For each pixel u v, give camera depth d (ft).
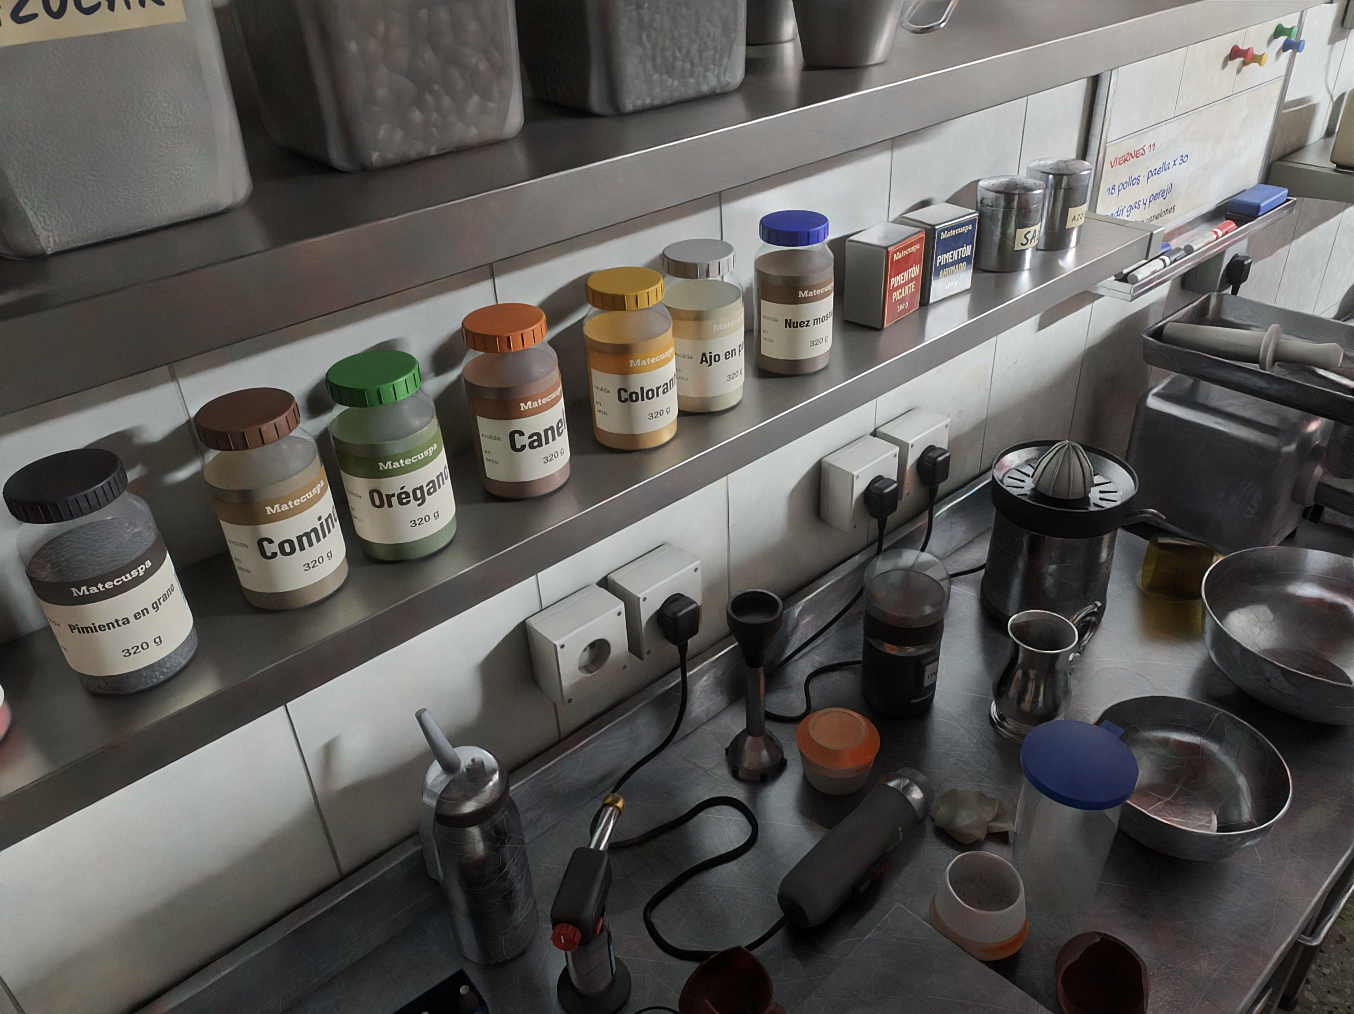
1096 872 3.399
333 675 2.249
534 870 3.505
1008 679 3.819
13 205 1.326
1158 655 4.256
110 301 1.277
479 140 1.771
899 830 3.426
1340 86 6.152
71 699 2.074
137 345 1.317
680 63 1.950
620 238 2.958
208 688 2.083
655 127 1.860
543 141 1.811
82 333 1.270
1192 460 5.180
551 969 3.195
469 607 2.438
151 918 2.768
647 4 1.853
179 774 2.660
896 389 4.204
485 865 2.969
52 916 2.570
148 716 2.023
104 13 1.308
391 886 3.222
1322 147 6.077
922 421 4.222
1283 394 4.675
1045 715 3.785
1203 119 4.981
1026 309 3.659
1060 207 3.864
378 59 1.605
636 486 2.664
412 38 1.619
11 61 1.269
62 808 1.947
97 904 2.642
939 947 3.054
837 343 3.335
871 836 3.359
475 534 2.505
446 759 2.916
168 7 1.354
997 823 3.536
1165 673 4.166
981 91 2.295
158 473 2.330
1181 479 5.265
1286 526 5.217
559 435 2.592
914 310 3.507
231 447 2.071
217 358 2.322
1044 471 4.197
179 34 1.383
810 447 3.956
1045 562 4.203
